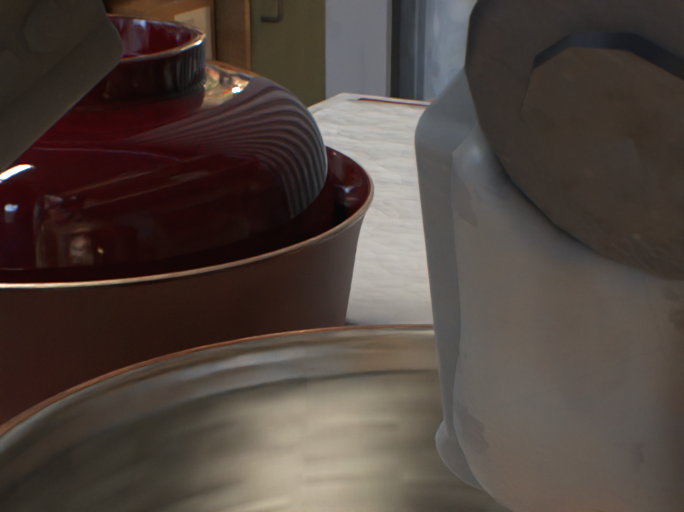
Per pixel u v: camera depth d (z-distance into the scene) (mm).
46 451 151
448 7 799
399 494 182
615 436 59
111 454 161
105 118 281
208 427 169
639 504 61
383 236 447
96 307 266
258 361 169
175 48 295
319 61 2966
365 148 540
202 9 2645
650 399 57
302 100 2933
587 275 53
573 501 63
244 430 172
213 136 282
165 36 322
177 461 169
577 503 63
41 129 89
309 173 298
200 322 276
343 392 173
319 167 304
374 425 177
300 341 170
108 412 158
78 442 155
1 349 270
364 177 325
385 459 180
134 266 272
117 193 269
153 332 273
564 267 53
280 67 2830
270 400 171
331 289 302
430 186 55
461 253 56
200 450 170
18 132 87
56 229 268
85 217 268
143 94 288
